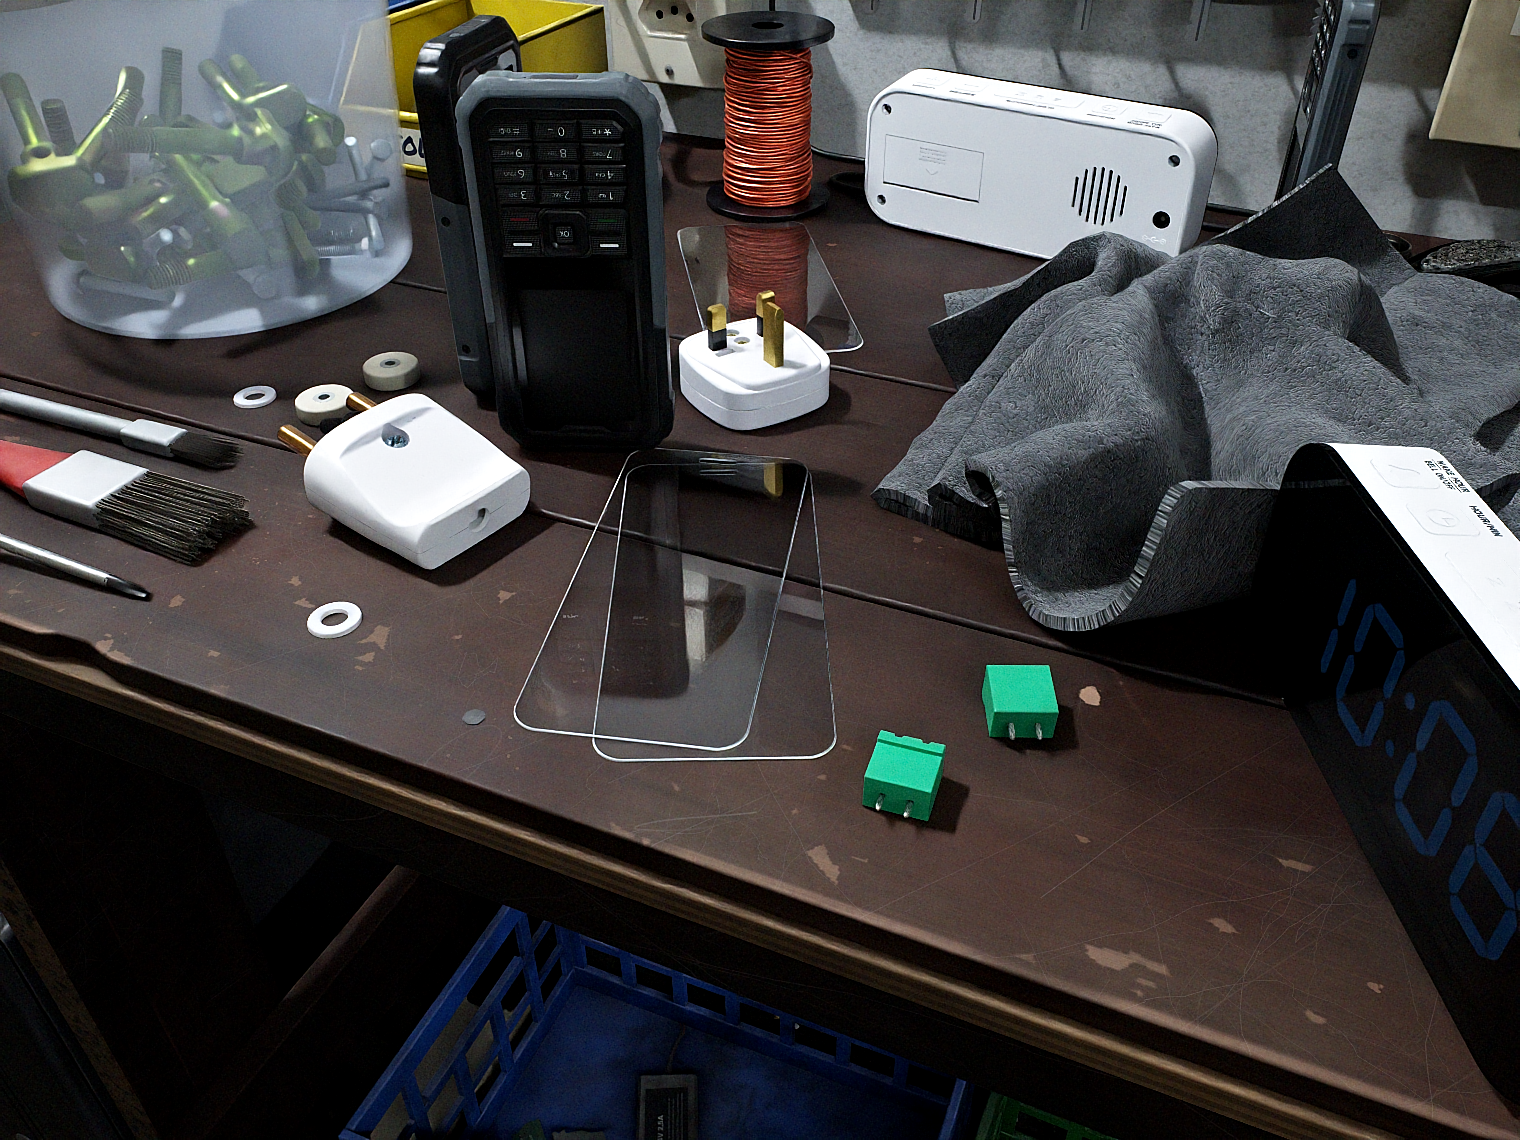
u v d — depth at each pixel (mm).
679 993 1141
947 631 368
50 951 671
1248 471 390
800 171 632
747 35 588
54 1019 827
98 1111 887
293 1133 887
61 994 705
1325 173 509
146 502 409
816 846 302
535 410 439
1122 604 340
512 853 324
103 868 690
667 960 336
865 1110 1100
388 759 329
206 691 349
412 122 666
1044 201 574
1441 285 501
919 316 543
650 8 692
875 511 420
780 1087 1118
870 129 604
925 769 308
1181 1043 264
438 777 324
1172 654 360
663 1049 1149
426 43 408
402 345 521
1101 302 404
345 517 396
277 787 371
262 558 399
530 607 378
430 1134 985
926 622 372
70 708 397
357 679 352
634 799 315
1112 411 380
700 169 697
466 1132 1054
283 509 422
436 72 405
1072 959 276
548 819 314
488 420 470
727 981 330
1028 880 294
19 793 626
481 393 480
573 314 417
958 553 400
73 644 370
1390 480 303
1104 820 309
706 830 307
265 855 995
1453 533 286
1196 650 361
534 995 1114
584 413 439
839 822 309
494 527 408
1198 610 376
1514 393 460
